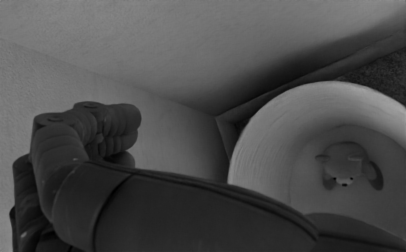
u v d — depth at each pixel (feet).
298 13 2.641
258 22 2.575
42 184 0.325
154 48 2.446
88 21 2.030
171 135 2.932
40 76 2.037
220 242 0.251
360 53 3.546
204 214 0.263
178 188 0.281
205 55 2.727
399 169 3.356
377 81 3.679
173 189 0.281
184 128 3.165
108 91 2.497
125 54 2.400
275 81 3.544
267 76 3.388
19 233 0.339
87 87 2.331
